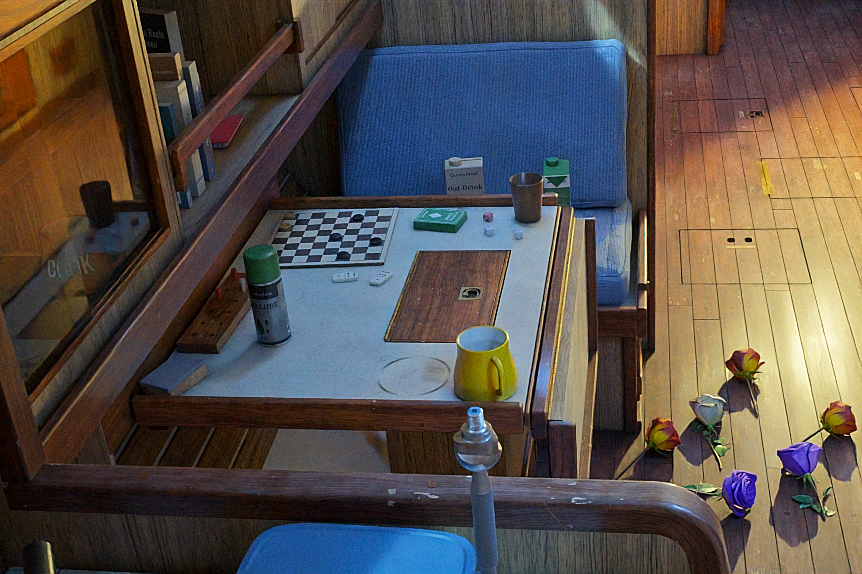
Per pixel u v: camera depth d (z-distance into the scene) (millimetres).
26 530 1172
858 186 4044
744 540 2518
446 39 2906
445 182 2733
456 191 2742
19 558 1193
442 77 2861
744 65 5284
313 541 1061
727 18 5955
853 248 3647
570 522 1054
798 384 3018
